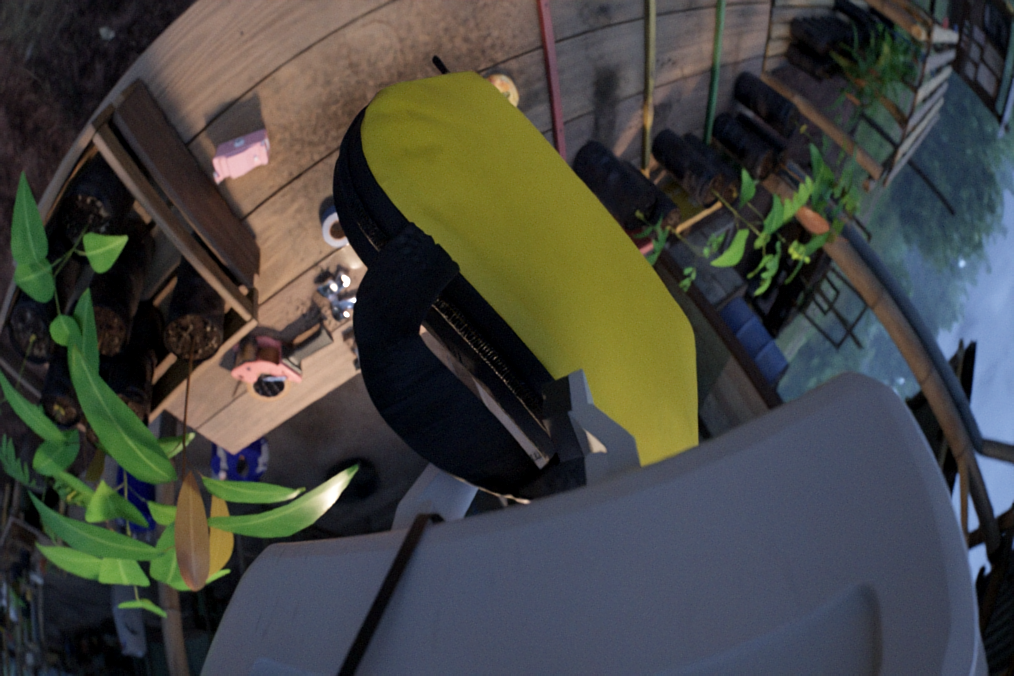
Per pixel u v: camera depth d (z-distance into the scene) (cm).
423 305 11.7
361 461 265.9
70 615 238.2
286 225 56.4
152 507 35.1
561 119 64.3
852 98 78.5
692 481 6.2
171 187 33.1
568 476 11.7
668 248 265.9
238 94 39.1
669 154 75.6
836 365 1263.1
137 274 36.1
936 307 1620.5
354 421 237.8
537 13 49.9
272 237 56.4
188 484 25.0
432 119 16.1
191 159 39.1
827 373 1284.8
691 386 21.5
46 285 18.1
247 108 41.2
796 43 98.2
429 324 14.9
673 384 18.5
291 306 67.2
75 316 20.2
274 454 222.6
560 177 22.3
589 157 70.2
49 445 19.9
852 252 99.9
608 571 5.9
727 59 68.5
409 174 13.5
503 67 54.7
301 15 36.7
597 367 15.1
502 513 8.1
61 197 24.5
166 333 36.7
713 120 81.4
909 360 78.4
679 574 5.2
